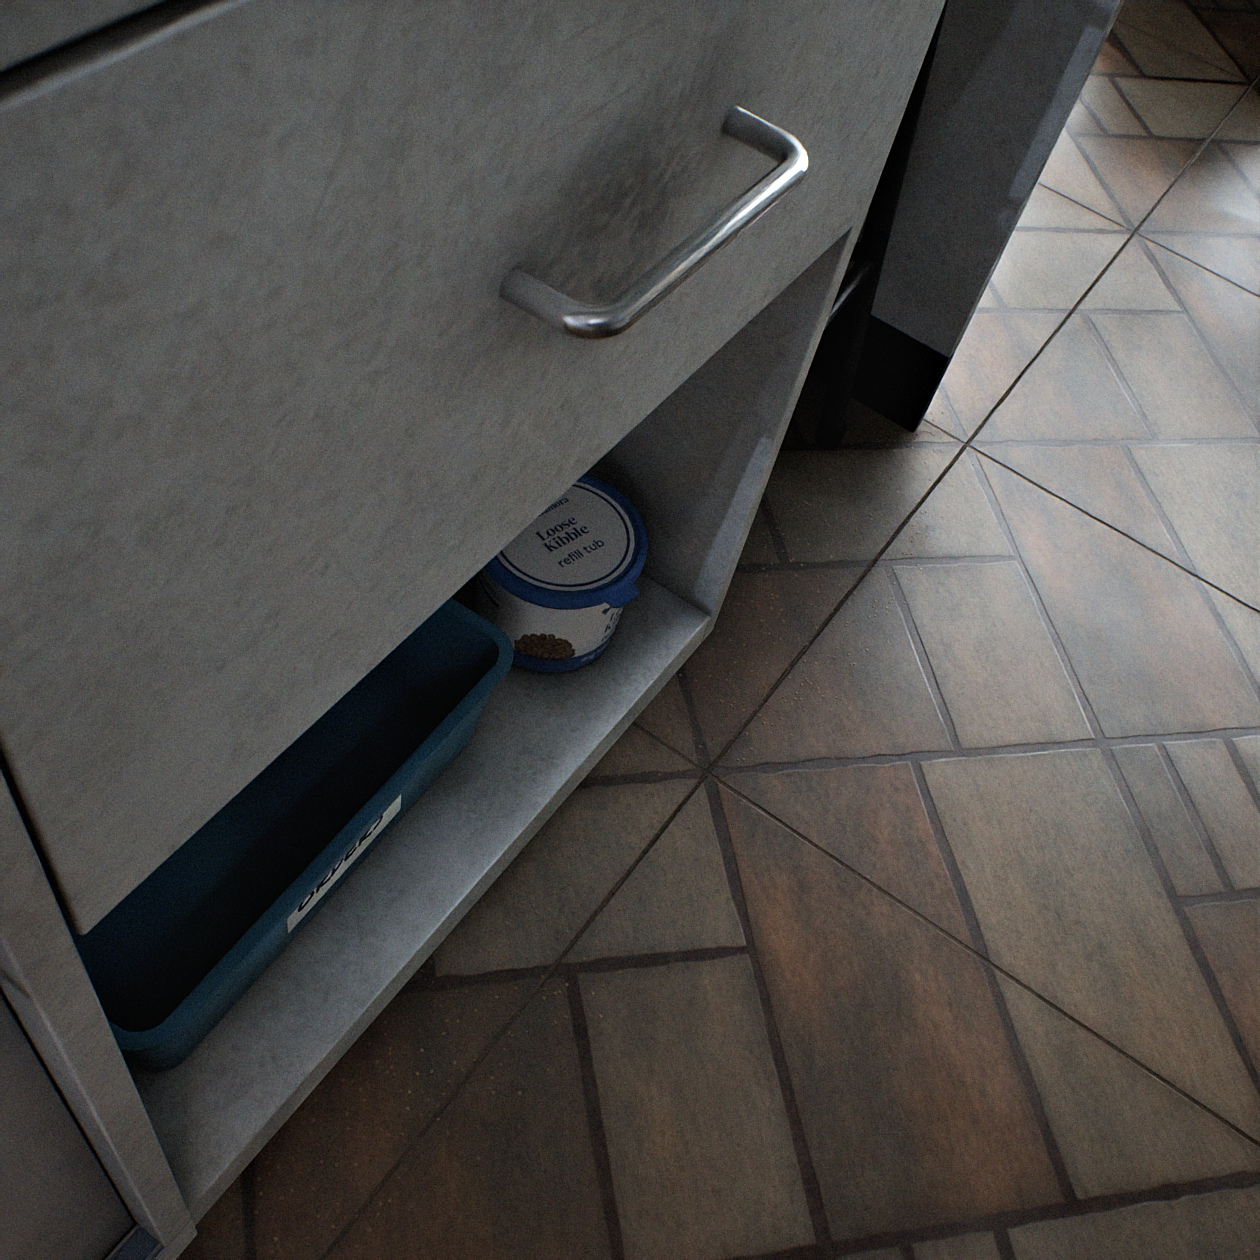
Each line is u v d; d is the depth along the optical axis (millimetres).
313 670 425
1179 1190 899
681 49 398
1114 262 1557
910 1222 856
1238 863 1070
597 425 522
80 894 377
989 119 1071
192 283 270
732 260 548
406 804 798
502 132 339
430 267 346
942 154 1113
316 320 315
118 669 328
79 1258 615
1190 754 1129
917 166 1133
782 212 568
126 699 339
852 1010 938
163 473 298
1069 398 1391
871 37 538
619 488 926
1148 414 1397
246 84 251
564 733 875
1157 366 1450
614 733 899
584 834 986
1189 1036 970
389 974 758
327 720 847
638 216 441
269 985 742
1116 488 1318
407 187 316
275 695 412
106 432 273
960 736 1100
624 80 379
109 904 396
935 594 1191
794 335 752
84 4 210
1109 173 1675
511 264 383
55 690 310
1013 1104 916
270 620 381
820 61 504
